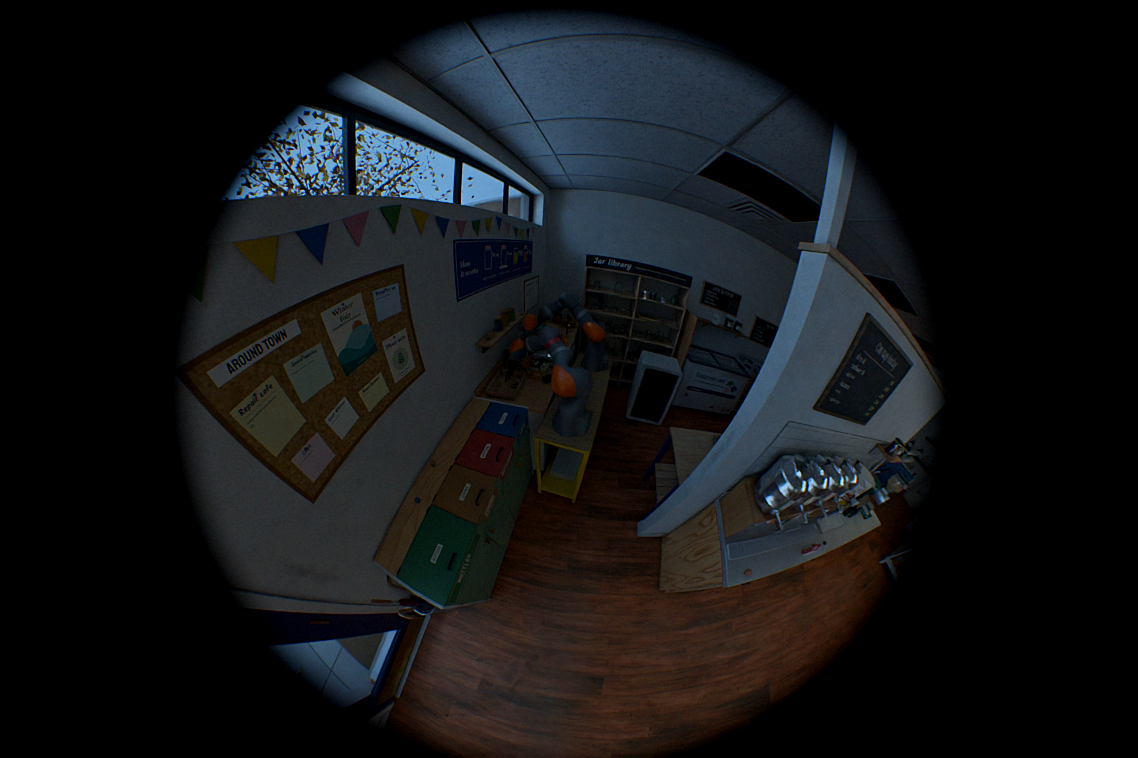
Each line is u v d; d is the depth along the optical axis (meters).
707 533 0.923
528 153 0.972
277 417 0.229
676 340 2.730
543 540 1.554
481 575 0.885
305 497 0.292
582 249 2.574
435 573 0.586
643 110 0.347
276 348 0.211
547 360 2.169
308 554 0.228
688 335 2.527
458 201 0.903
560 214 2.275
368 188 1.329
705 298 2.518
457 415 1.429
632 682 0.438
